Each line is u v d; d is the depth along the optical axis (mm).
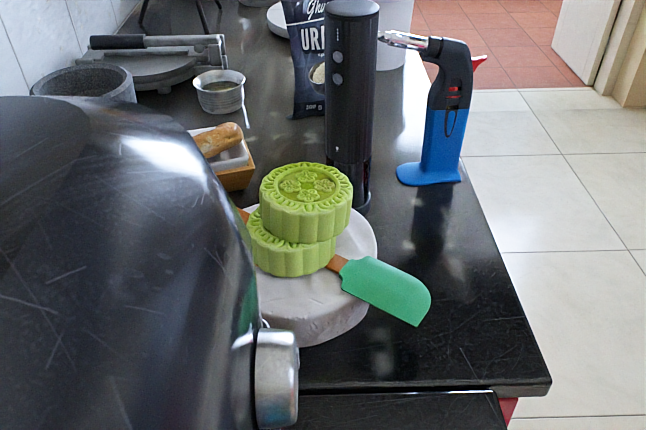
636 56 2455
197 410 115
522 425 1309
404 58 923
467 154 2269
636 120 2475
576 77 2843
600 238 1840
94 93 747
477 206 613
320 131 752
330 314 440
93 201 127
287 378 161
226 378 133
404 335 471
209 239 146
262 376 160
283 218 426
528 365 445
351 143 535
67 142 141
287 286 456
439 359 451
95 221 123
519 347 460
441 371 442
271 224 439
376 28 474
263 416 162
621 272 1712
